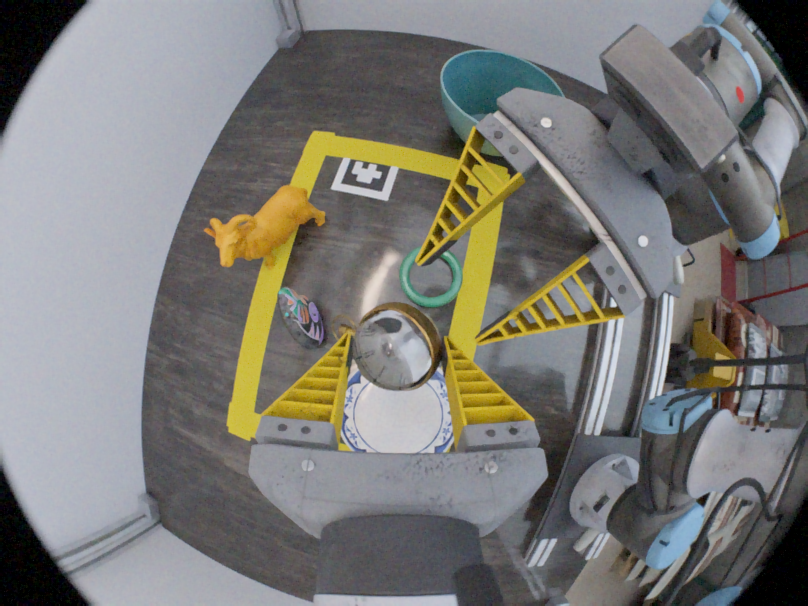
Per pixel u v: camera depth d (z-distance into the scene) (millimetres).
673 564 623
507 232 440
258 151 453
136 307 368
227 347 411
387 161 451
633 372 415
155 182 344
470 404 161
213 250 429
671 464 182
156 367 402
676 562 619
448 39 499
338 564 70
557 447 399
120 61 147
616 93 65
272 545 367
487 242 437
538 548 347
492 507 97
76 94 102
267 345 413
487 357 416
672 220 310
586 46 390
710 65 56
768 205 104
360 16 460
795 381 640
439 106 469
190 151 401
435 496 102
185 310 416
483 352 417
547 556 343
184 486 374
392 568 66
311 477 104
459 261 432
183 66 278
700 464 147
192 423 392
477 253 434
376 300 424
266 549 365
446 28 468
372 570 66
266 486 99
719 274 1324
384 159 451
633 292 129
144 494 351
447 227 169
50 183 127
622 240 123
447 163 452
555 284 148
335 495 99
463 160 156
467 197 159
